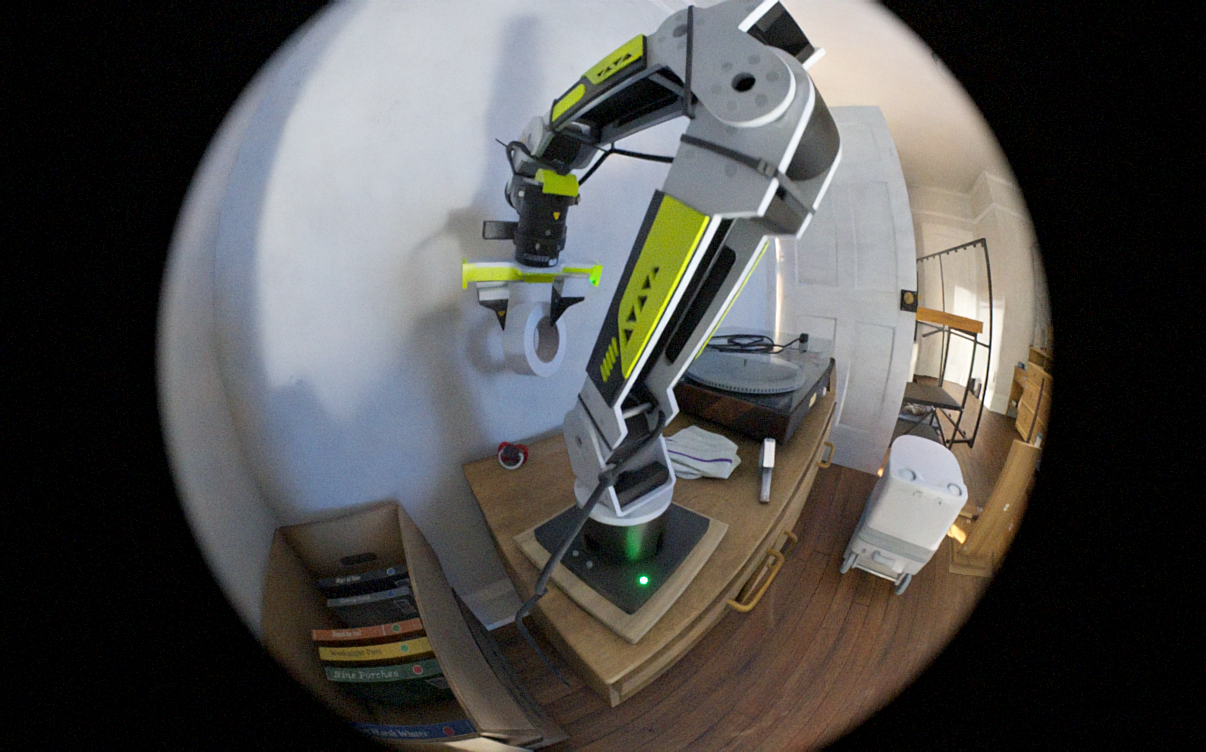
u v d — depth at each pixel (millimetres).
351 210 272
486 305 324
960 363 1504
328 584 192
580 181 271
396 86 231
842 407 1097
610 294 623
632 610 169
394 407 377
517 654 433
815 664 237
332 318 290
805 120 58
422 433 413
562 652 316
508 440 523
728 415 487
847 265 963
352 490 325
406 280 362
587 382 213
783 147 68
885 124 489
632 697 308
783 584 582
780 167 72
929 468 387
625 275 151
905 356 783
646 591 185
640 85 148
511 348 374
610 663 130
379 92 215
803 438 445
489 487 372
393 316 359
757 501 313
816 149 73
